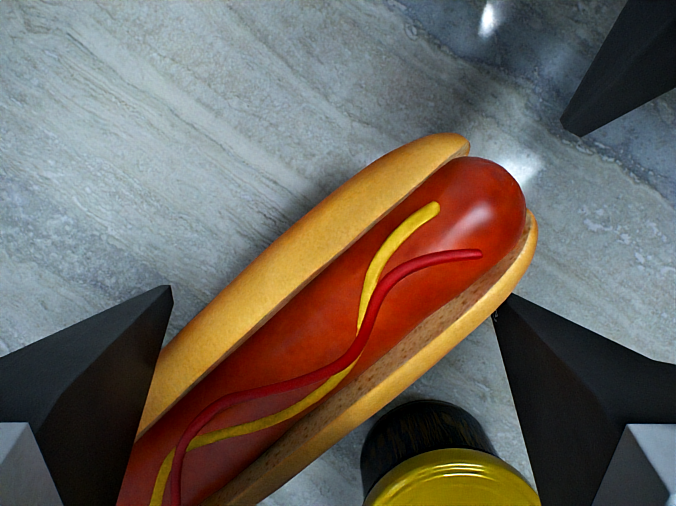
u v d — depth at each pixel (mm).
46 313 221
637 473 69
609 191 217
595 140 214
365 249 108
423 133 212
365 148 213
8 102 208
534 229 108
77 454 83
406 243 103
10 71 206
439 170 106
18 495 68
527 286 222
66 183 213
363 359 112
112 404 96
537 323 108
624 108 93
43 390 79
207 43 206
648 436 70
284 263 107
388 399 118
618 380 84
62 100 208
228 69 208
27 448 70
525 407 108
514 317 115
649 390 81
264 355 114
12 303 220
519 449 233
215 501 128
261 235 217
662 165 216
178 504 124
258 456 125
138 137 211
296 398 114
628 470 71
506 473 168
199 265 219
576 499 86
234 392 115
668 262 221
